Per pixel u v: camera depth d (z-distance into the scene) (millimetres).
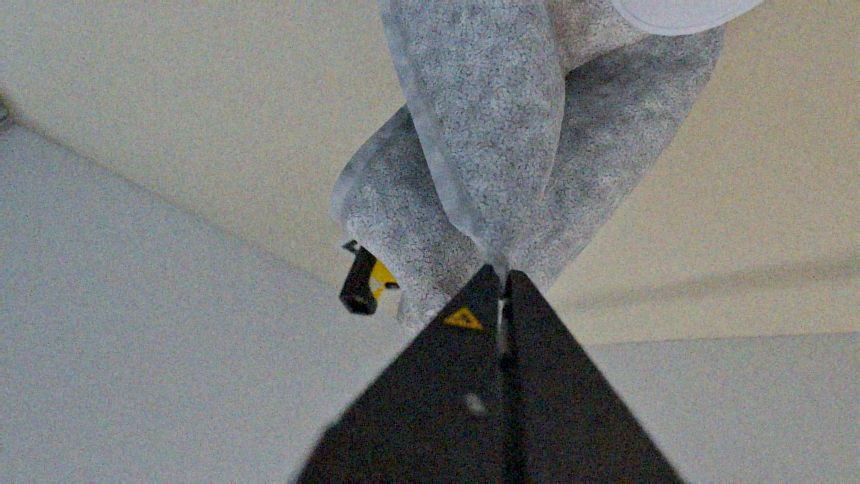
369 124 326
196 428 514
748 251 350
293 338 646
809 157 253
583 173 171
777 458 416
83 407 443
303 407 624
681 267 399
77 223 488
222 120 370
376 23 244
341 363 696
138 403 479
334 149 367
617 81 201
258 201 501
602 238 388
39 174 476
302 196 461
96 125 433
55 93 398
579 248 179
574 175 171
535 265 162
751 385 469
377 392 55
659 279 429
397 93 289
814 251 329
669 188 306
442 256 148
